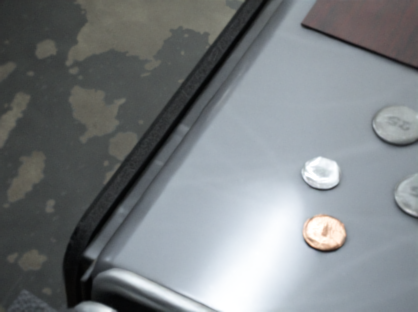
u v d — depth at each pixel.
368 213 0.499
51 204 1.707
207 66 0.661
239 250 0.484
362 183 0.510
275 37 0.569
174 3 2.001
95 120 1.818
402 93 0.546
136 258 0.480
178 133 0.632
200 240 0.487
